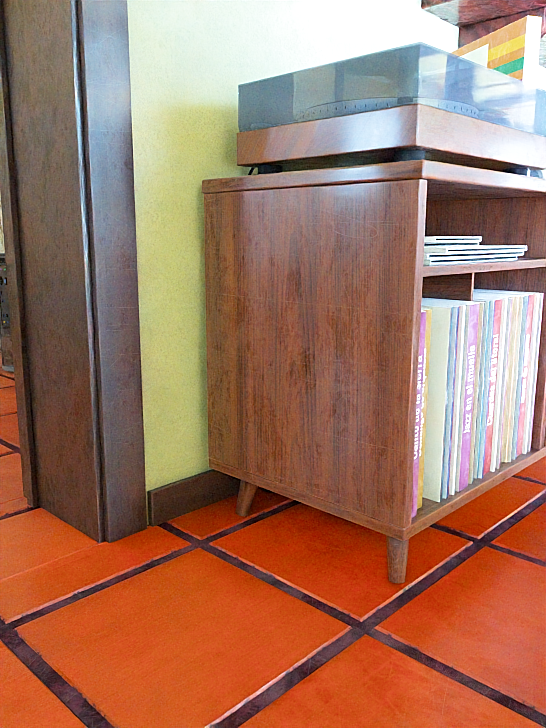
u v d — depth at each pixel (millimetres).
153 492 1204
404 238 873
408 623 914
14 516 1260
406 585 1013
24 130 1133
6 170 1177
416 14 1618
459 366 1023
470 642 871
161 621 918
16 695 770
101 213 1049
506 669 817
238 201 1088
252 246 1079
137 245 1122
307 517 1257
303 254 1003
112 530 1149
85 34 988
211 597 979
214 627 904
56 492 1241
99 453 1124
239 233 1097
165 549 1128
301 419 1055
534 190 1086
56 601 972
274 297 1060
